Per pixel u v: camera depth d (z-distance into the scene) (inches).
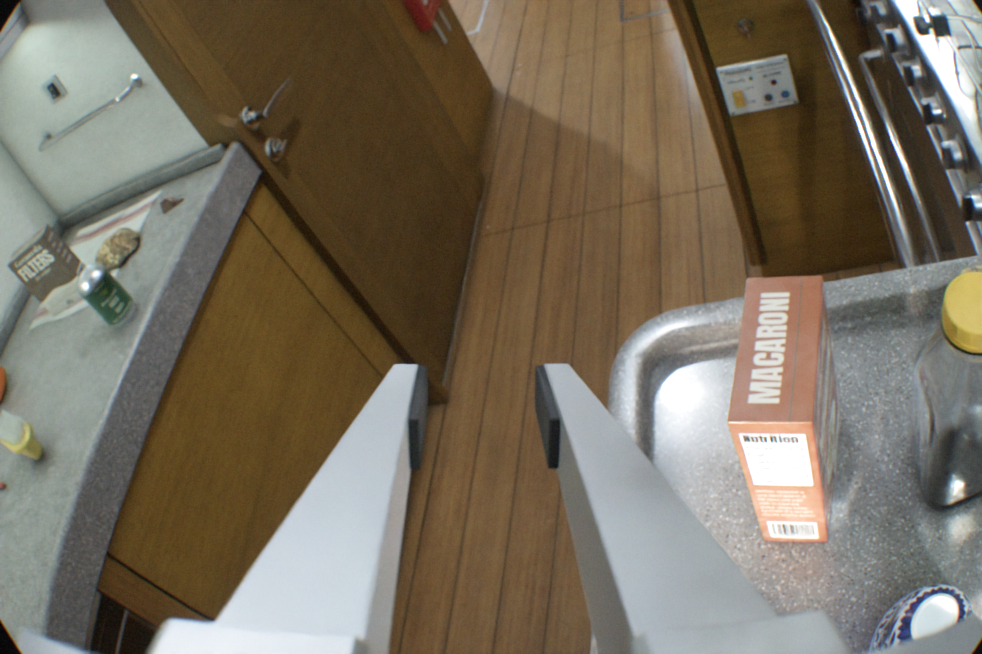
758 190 67.70
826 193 66.56
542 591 66.01
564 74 116.43
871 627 20.72
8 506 44.25
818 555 23.15
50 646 2.13
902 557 21.66
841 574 22.37
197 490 50.29
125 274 55.51
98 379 47.92
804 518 22.30
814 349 19.43
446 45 107.25
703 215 86.15
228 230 56.86
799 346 19.69
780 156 64.39
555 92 114.13
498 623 65.66
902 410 24.84
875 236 69.36
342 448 5.07
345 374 69.33
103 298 48.54
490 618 66.28
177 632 2.81
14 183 62.85
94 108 57.61
